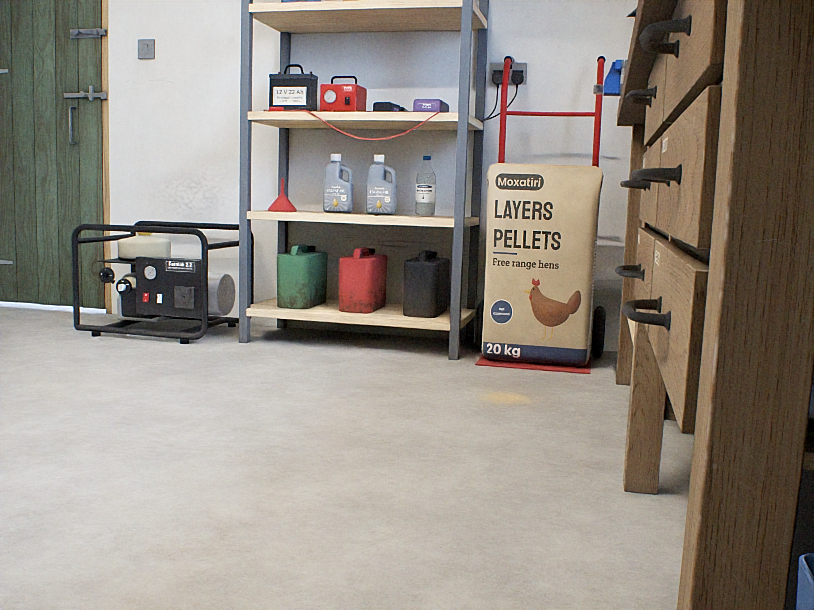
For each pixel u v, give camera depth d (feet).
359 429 6.761
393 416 7.188
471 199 10.662
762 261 1.815
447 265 10.447
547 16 10.238
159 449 6.057
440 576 4.188
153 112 11.697
